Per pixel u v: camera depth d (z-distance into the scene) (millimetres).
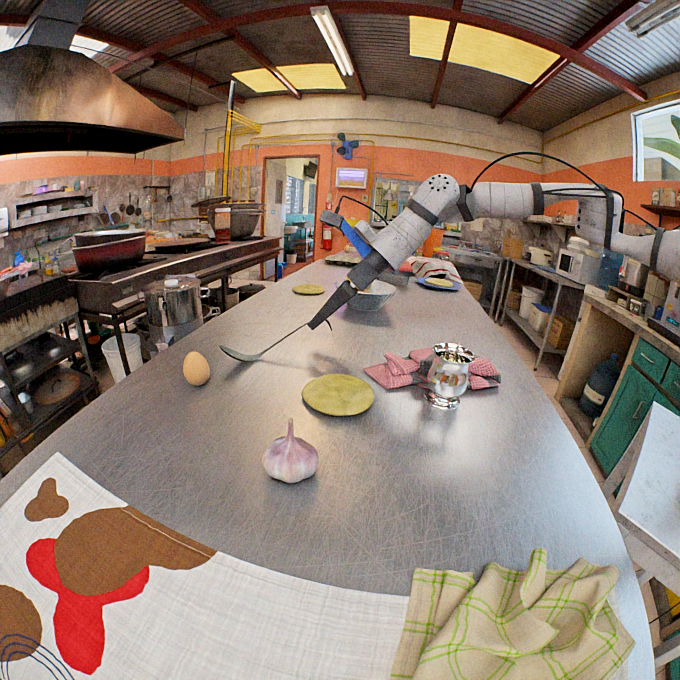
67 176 2294
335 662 119
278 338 615
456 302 987
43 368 1103
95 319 1364
